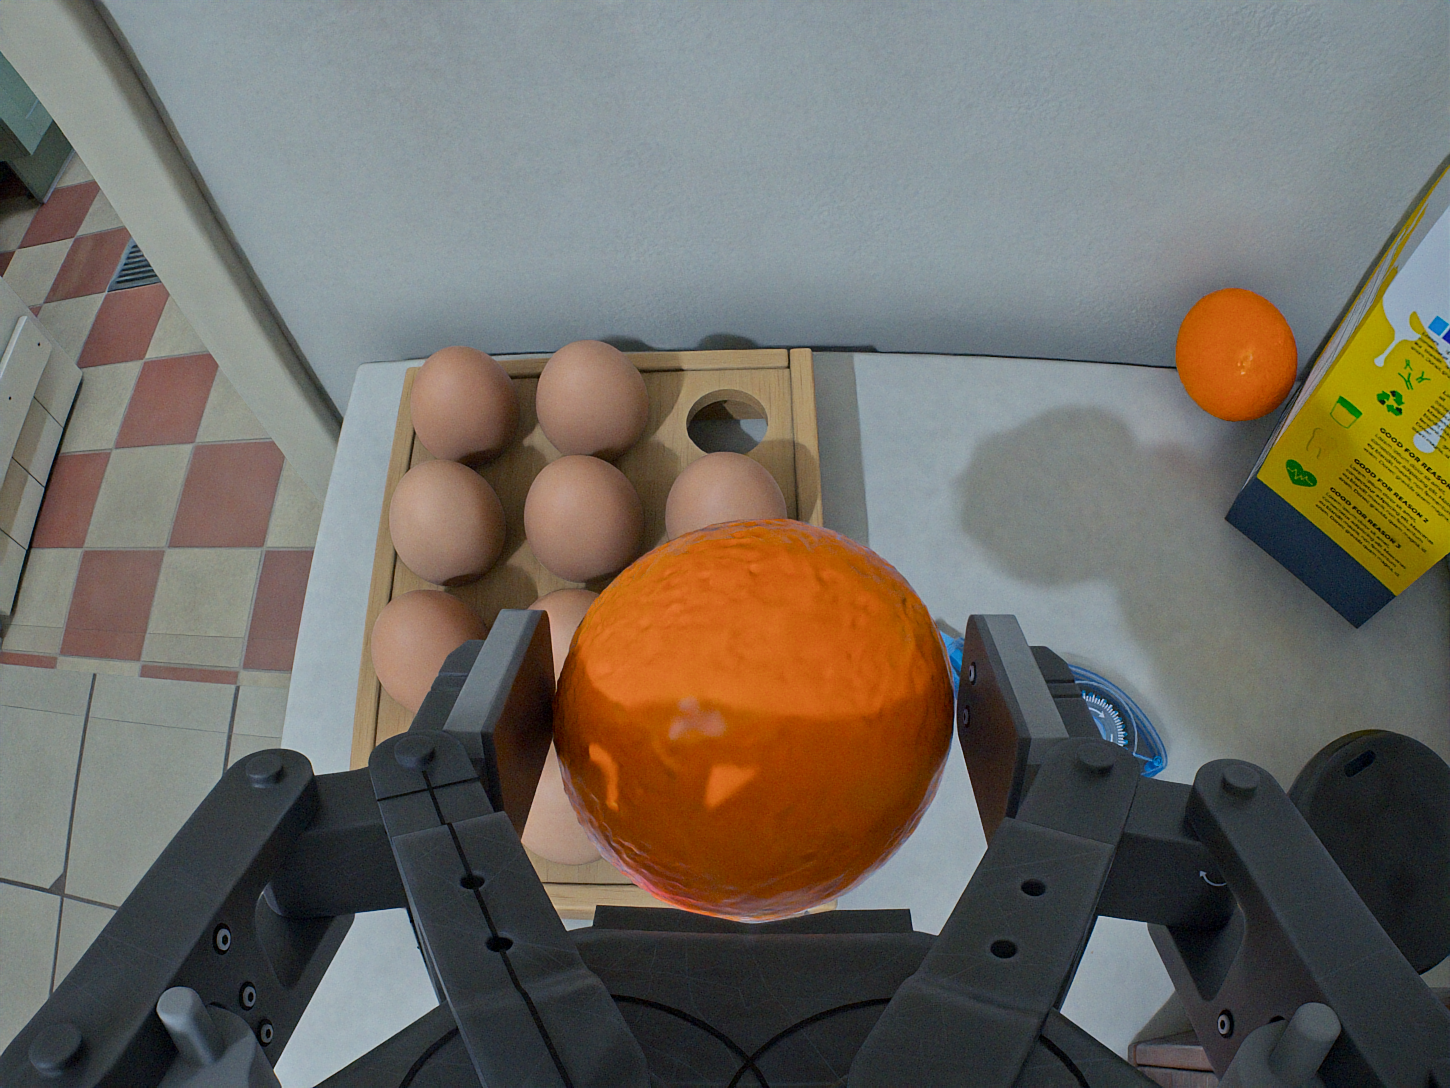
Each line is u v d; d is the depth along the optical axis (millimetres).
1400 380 288
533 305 480
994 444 444
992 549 423
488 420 380
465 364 369
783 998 84
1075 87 334
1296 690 388
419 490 346
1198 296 440
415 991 358
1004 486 435
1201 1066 262
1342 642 395
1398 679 385
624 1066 68
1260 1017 86
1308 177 353
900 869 371
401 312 484
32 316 1450
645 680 136
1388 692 383
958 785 383
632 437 391
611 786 139
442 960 80
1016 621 149
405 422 415
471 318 489
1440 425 285
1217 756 379
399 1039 79
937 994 74
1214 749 381
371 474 454
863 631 140
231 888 93
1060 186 387
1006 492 434
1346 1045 70
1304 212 373
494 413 380
